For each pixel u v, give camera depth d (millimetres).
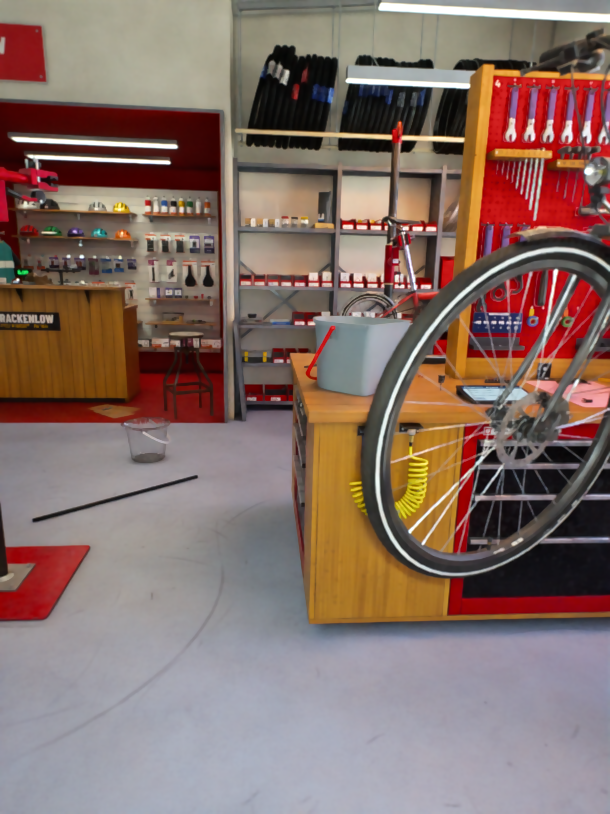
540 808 1446
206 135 5041
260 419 5066
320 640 2068
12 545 2715
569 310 2433
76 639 2047
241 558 2636
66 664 1919
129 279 6974
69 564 2530
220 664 1933
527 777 1533
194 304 7106
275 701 1774
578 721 1727
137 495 3332
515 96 2194
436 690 1837
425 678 1889
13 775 1506
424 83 3835
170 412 5238
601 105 914
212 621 2165
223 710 1734
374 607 2049
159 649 2002
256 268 5327
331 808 1431
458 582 2052
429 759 1579
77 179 6674
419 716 1729
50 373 5429
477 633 2130
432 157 5205
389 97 4287
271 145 4642
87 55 4294
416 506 1877
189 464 3872
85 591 2346
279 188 5170
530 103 2206
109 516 3047
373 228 4985
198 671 1897
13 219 6728
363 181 5210
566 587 2101
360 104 4333
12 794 1453
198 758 1565
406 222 3847
